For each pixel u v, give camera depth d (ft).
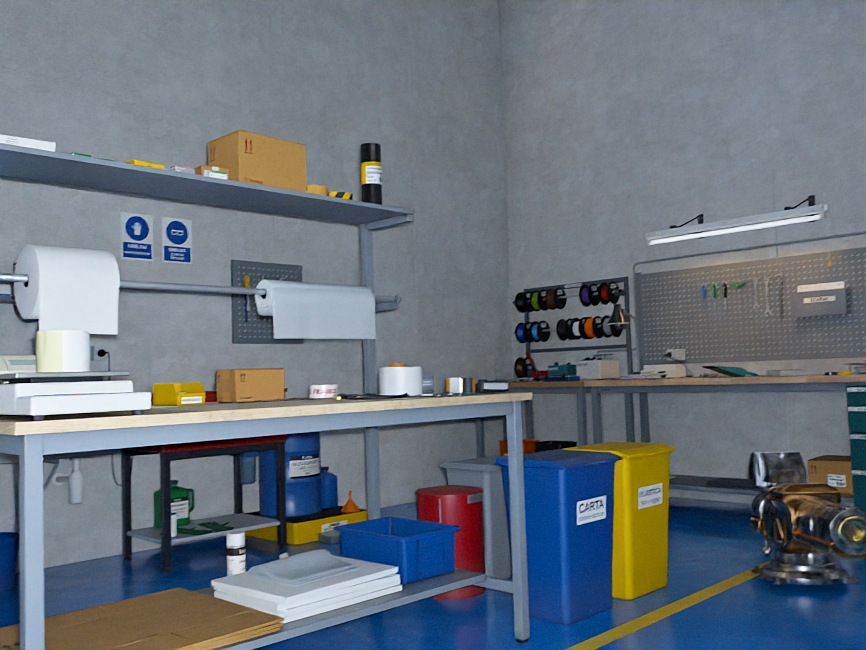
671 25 20.761
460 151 23.201
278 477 15.769
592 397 19.331
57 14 15.460
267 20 18.843
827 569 11.683
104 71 16.038
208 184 9.303
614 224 21.825
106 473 15.547
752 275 18.915
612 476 11.141
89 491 15.300
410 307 21.429
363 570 9.437
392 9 21.687
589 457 10.912
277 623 8.106
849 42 17.746
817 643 9.404
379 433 20.396
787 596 11.360
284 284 10.163
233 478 17.447
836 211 17.872
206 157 17.501
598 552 10.874
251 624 8.009
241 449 15.214
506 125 24.526
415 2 22.319
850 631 9.780
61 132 15.373
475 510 12.020
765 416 18.877
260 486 17.084
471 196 23.402
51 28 15.365
